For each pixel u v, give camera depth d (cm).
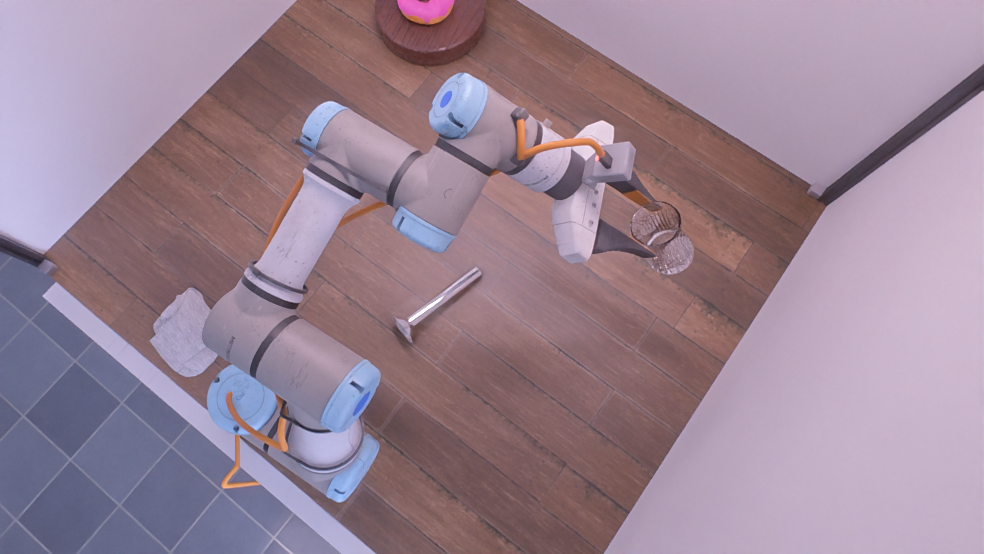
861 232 84.4
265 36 122.4
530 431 101.4
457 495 98.7
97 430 189.9
